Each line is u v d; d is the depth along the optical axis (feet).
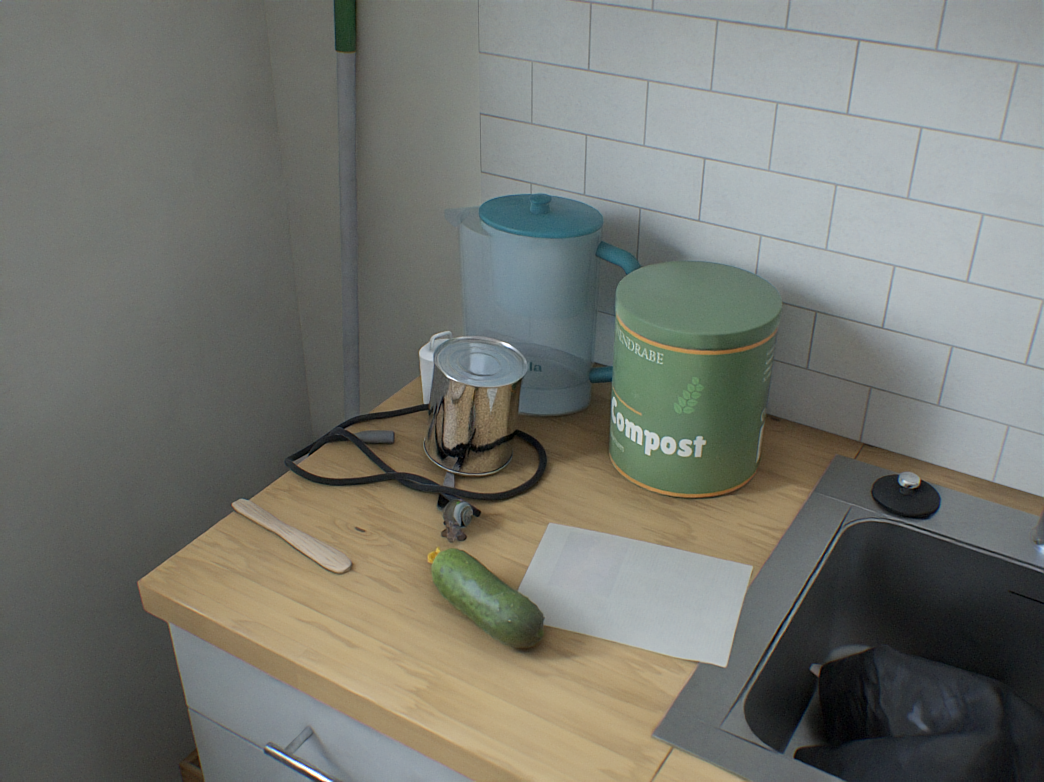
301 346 5.725
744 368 3.657
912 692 3.478
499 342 4.041
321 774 3.328
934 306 3.815
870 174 3.726
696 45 3.846
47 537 4.624
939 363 3.900
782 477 4.013
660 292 3.802
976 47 3.373
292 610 3.403
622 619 3.375
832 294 3.998
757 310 3.691
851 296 3.963
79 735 5.114
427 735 3.023
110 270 4.519
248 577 3.531
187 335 5.000
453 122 4.584
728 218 4.082
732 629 3.324
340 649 3.262
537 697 3.106
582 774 2.880
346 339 5.206
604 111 4.154
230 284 5.146
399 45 4.552
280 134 5.138
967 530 3.739
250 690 3.592
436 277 5.025
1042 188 3.455
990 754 3.154
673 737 2.974
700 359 3.601
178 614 3.466
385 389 5.548
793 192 3.902
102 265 4.477
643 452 3.870
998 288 3.670
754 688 3.178
